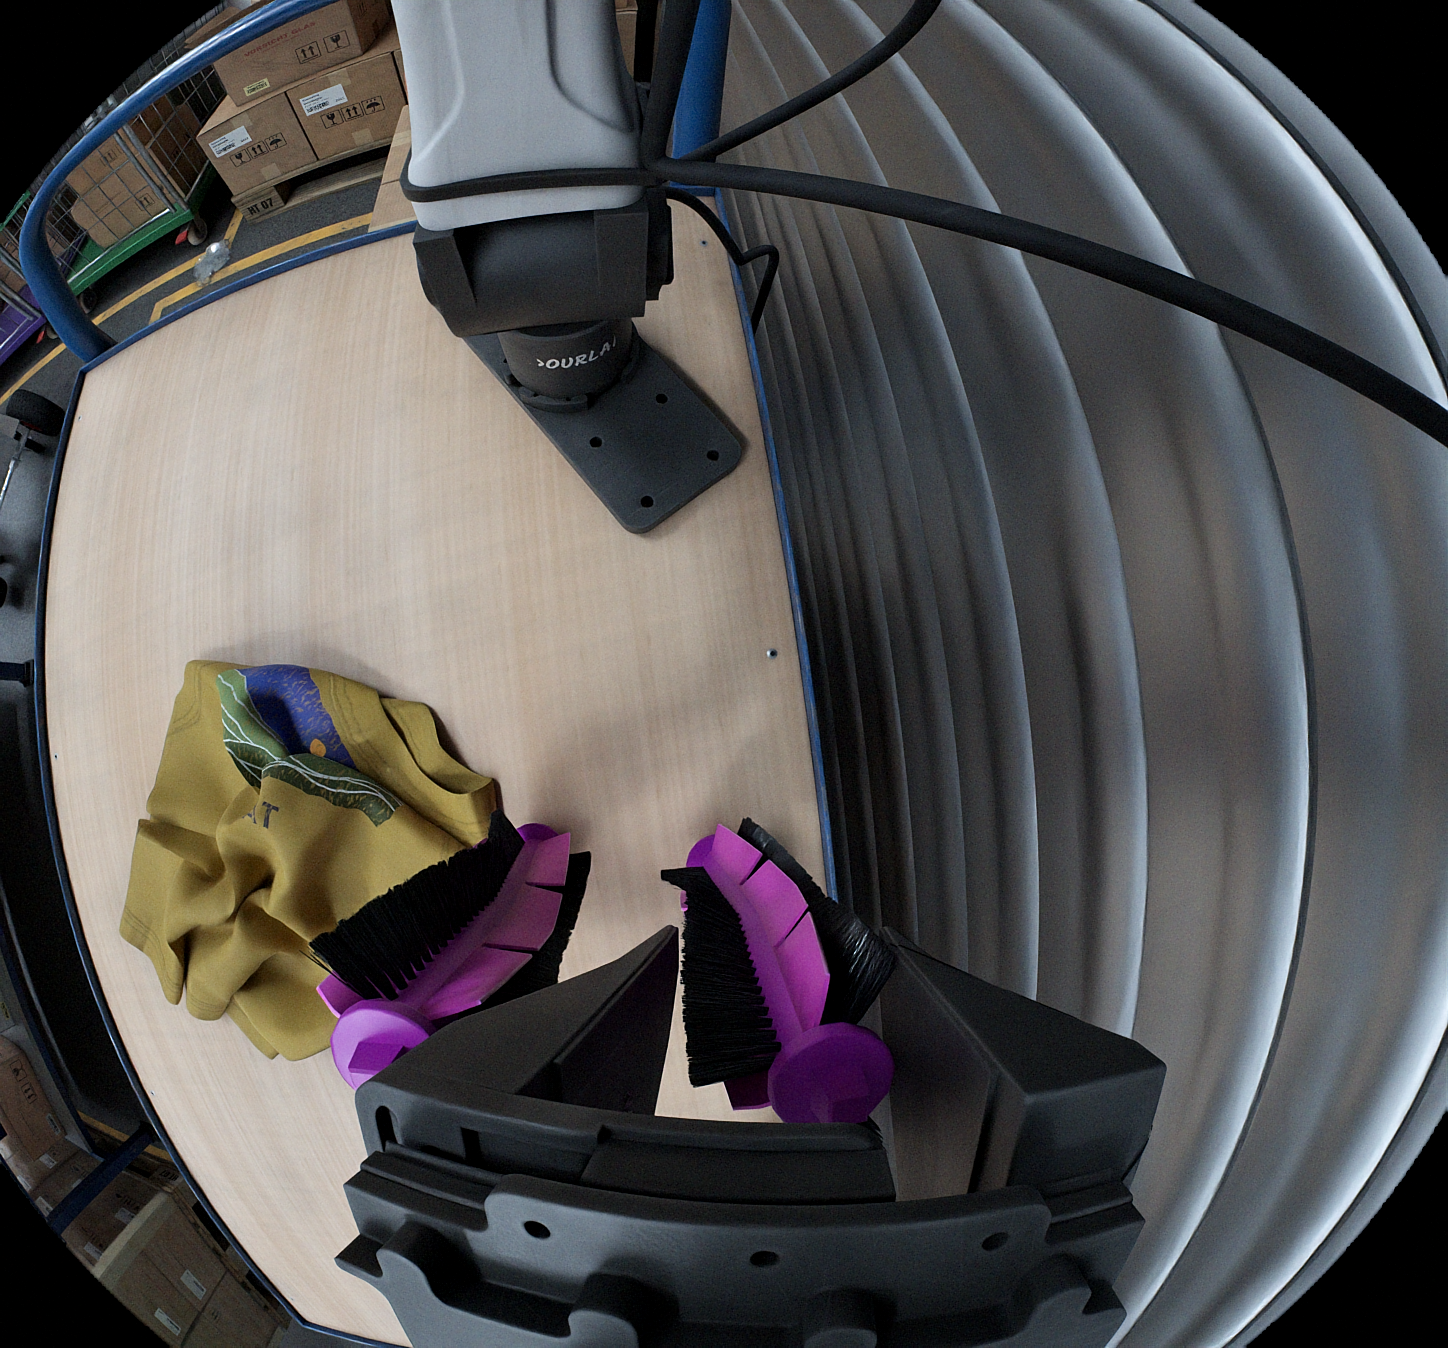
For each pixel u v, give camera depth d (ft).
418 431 0.854
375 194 3.452
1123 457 0.560
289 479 0.824
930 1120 0.241
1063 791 0.777
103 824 0.749
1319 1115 0.247
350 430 0.839
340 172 3.334
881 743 1.497
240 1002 0.719
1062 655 0.754
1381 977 0.233
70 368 2.973
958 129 0.601
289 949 0.758
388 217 2.034
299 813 0.692
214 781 0.779
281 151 2.603
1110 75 0.285
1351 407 0.244
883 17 0.581
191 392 0.793
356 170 3.355
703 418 0.874
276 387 0.820
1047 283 0.585
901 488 1.165
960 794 1.099
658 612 0.892
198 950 0.717
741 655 0.905
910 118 0.698
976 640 0.989
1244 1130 0.362
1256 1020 0.387
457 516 0.860
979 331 0.769
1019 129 0.487
